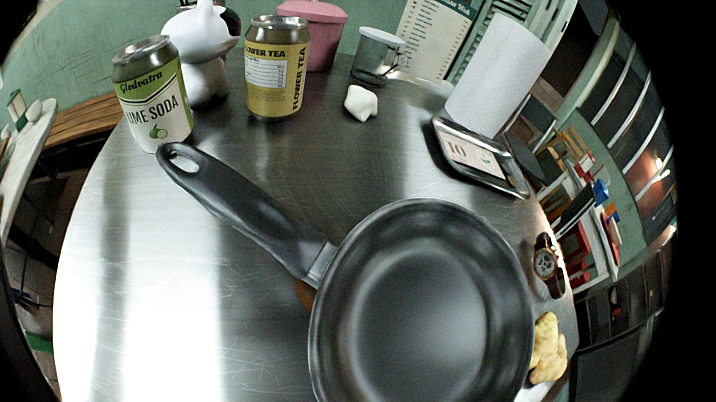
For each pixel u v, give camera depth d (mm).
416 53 350
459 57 879
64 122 533
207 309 126
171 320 114
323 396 81
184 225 153
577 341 138
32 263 423
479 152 297
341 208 190
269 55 159
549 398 532
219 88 226
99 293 103
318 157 217
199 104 216
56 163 817
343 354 120
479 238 168
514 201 259
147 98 121
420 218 168
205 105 228
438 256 176
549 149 1245
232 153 201
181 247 143
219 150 200
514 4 403
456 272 170
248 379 107
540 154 1540
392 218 154
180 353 104
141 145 158
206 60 176
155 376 88
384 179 219
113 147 176
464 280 167
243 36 729
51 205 666
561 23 285
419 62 368
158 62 108
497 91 250
